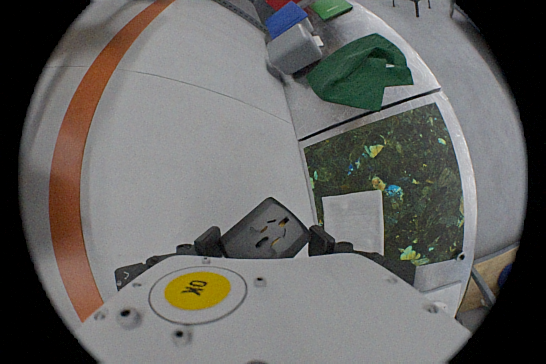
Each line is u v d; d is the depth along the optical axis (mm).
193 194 199
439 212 193
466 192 140
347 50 323
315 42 342
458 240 141
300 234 104
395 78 245
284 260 56
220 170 244
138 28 113
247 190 280
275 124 409
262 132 355
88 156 85
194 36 235
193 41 233
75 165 68
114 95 111
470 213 126
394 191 281
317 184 431
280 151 394
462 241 131
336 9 292
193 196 198
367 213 321
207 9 282
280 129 422
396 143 274
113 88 108
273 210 113
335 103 382
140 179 143
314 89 423
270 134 378
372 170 321
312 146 440
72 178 64
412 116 235
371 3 648
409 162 253
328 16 325
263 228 106
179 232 168
